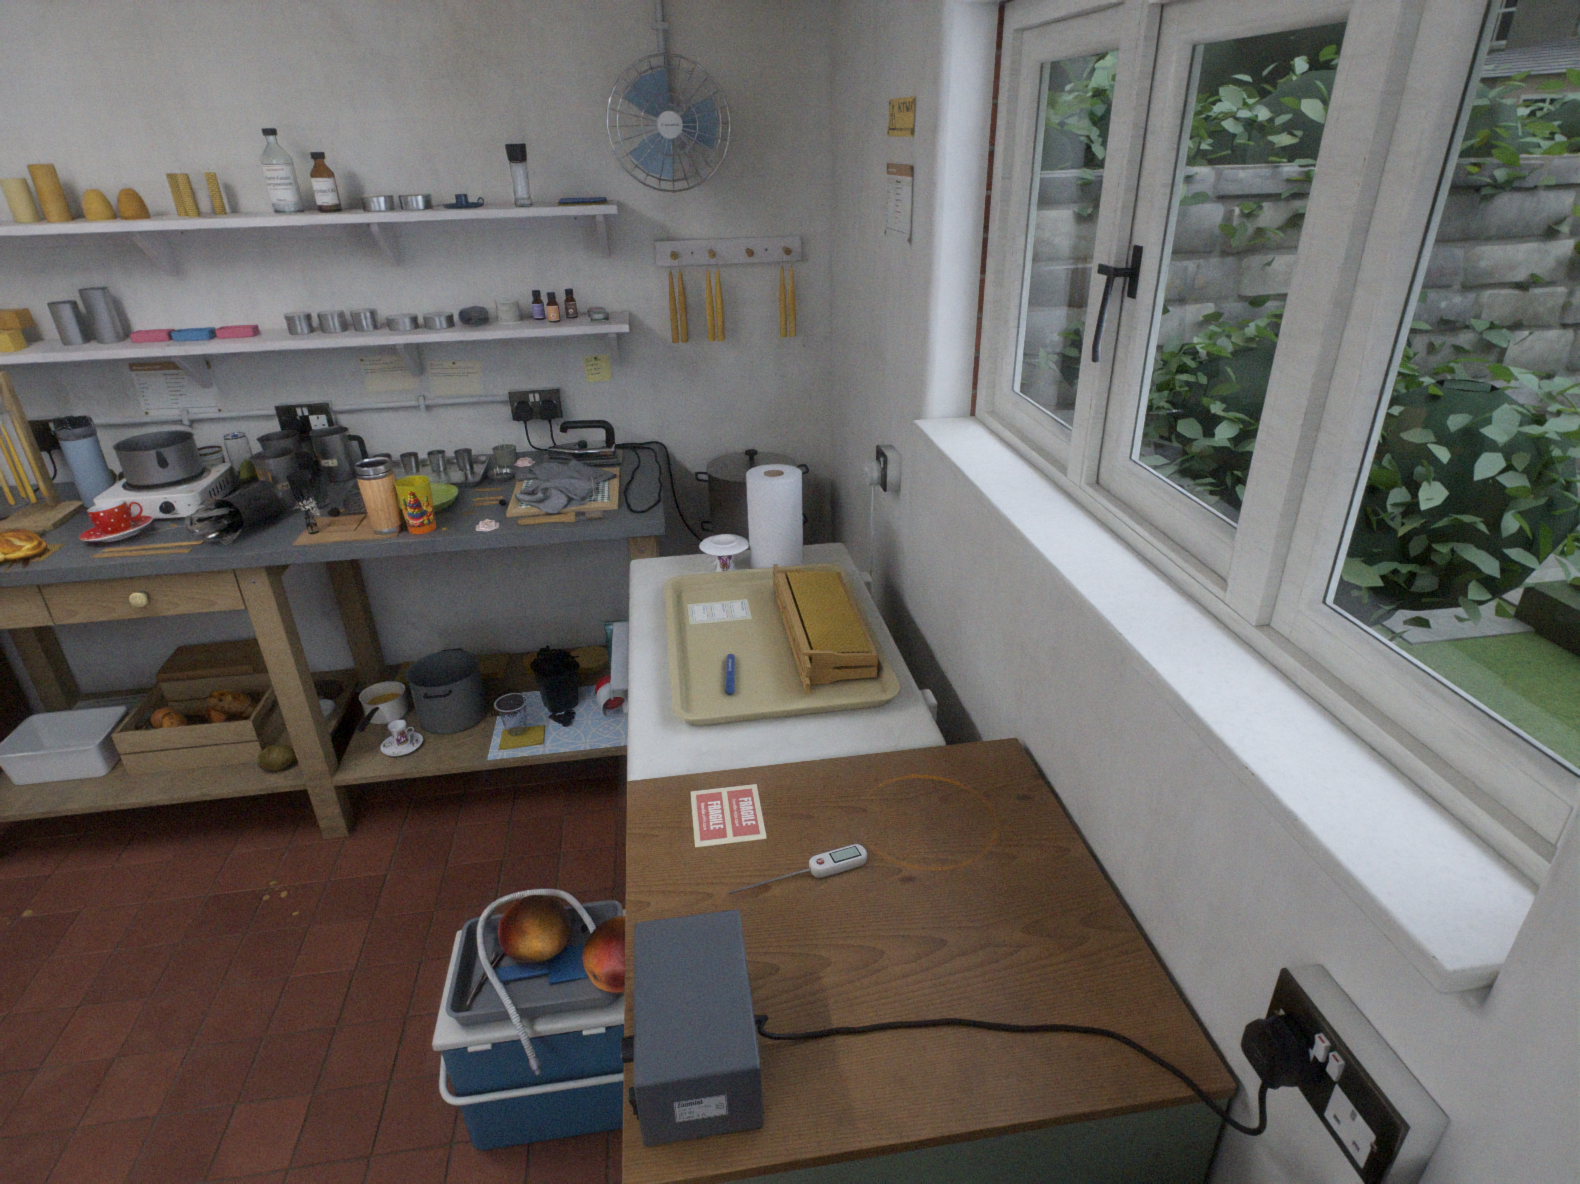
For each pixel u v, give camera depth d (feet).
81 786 8.167
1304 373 3.012
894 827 4.220
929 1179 3.056
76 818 8.776
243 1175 5.716
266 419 8.650
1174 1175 3.275
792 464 8.852
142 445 7.962
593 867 8.032
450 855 8.211
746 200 8.426
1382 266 2.734
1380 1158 2.289
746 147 8.227
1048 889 3.857
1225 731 2.939
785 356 9.124
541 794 8.938
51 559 7.007
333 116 7.652
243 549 7.095
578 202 7.948
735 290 8.767
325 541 7.165
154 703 8.735
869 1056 3.183
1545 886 1.933
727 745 4.963
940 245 5.664
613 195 8.240
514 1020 5.247
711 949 3.228
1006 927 3.680
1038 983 3.437
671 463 9.442
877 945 3.614
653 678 5.589
